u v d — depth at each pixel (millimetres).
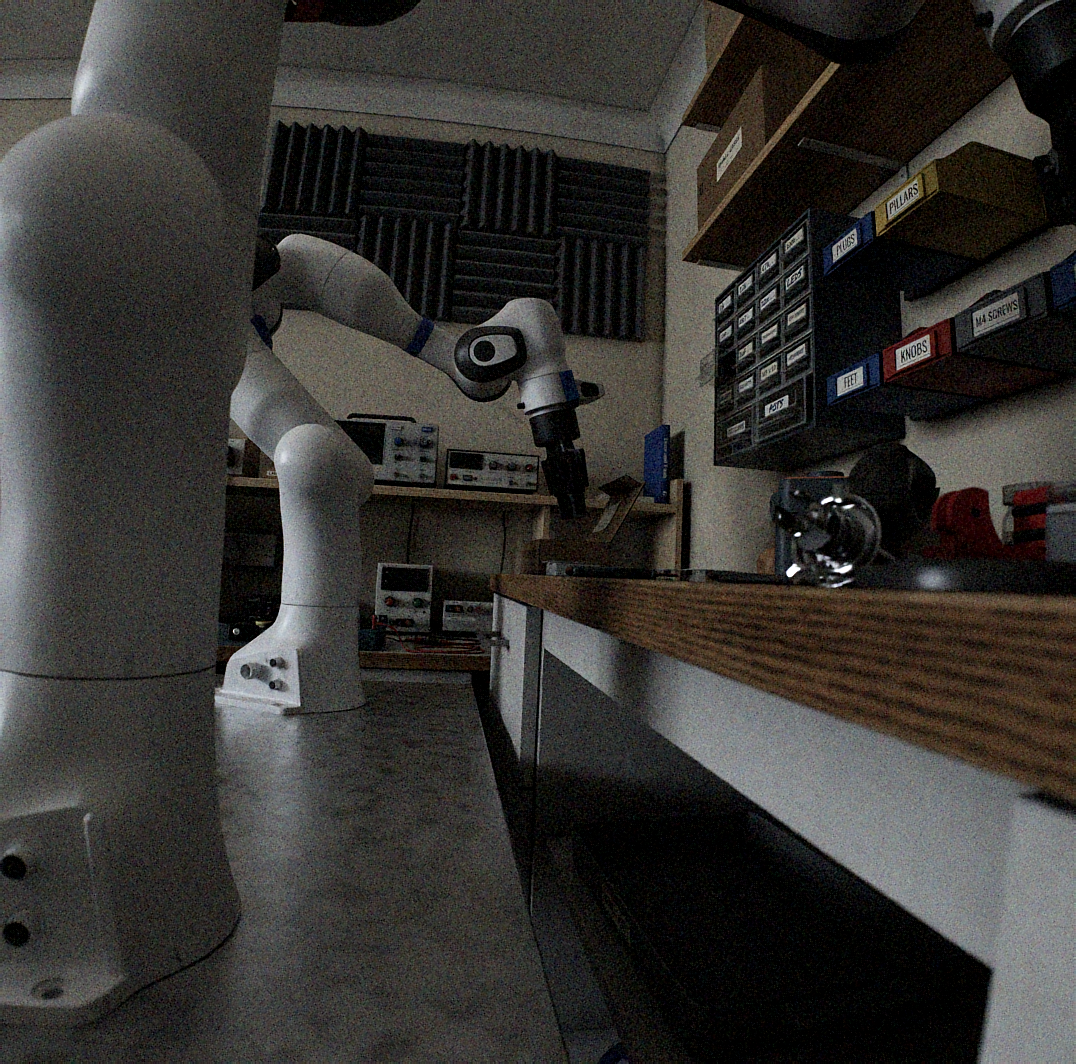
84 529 263
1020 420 684
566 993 680
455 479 1586
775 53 1049
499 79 1818
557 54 1707
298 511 831
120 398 253
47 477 257
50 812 243
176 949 269
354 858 410
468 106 1903
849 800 171
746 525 1372
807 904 534
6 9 1416
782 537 784
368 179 1817
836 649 140
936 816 138
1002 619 95
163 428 272
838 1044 353
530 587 629
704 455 1621
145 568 279
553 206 1924
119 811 257
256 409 863
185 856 287
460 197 1902
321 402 1794
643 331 1946
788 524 265
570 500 993
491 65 1759
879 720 123
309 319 1802
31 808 243
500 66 1763
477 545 1842
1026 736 89
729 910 525
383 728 769
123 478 268
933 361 613
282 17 352
